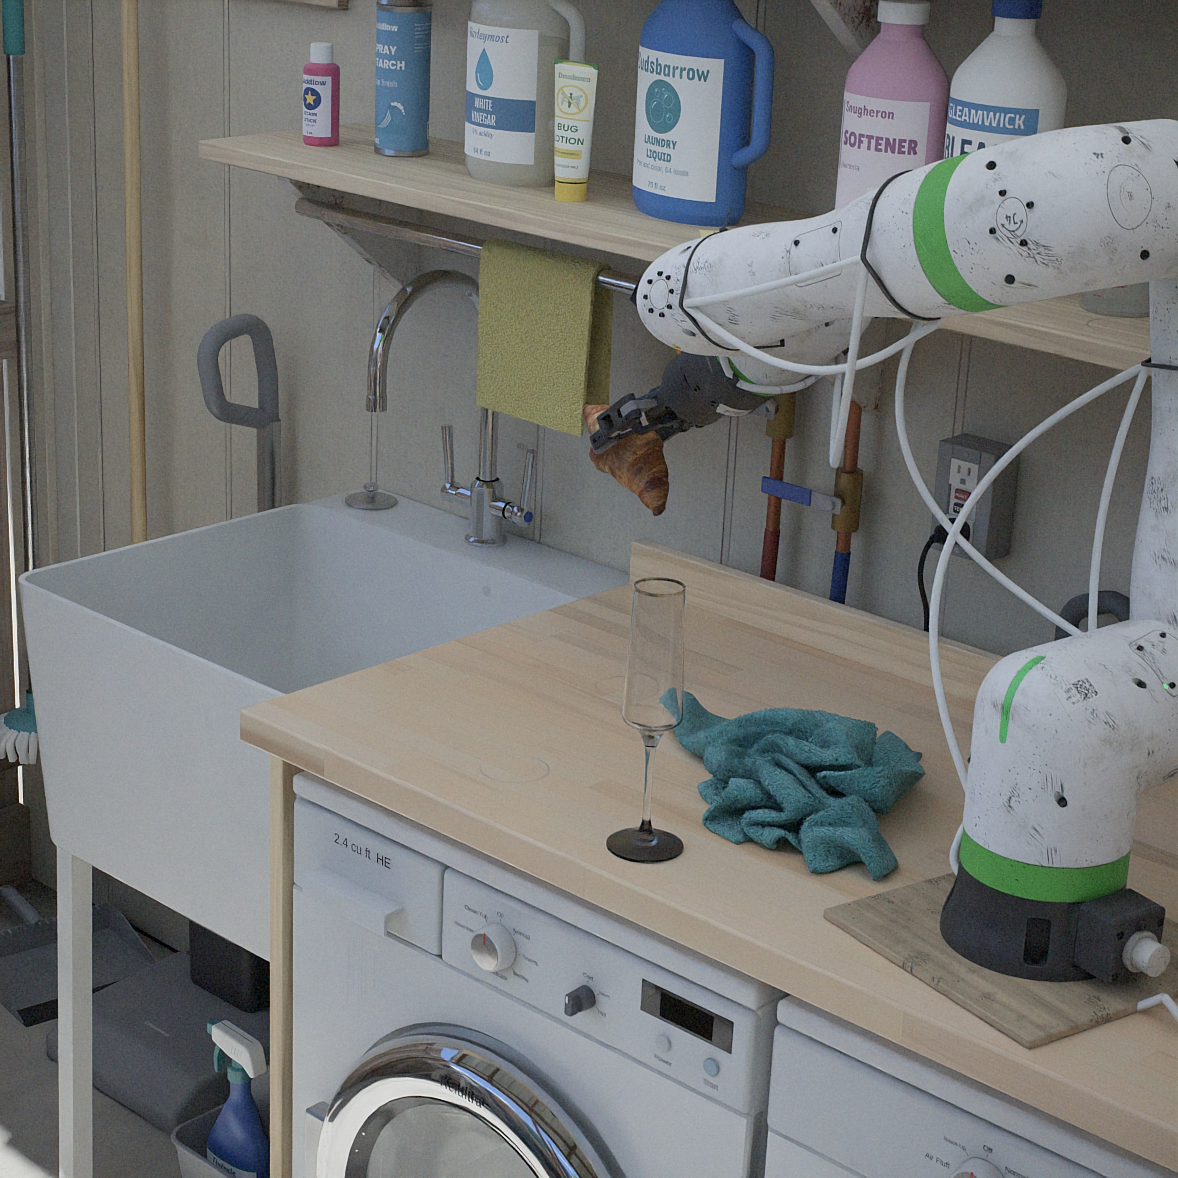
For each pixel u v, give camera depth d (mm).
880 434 2657
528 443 3035
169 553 3008
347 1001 2442
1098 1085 1788
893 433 2644
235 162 2884
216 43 3278
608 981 2164
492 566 2954
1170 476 1965
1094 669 1885
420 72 2849
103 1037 3447
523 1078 2253
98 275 3575
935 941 1973
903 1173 1972
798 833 2160
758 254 2047
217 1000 3515
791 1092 2039
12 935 3774
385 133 2869
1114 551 2485
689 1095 2131
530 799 2221
